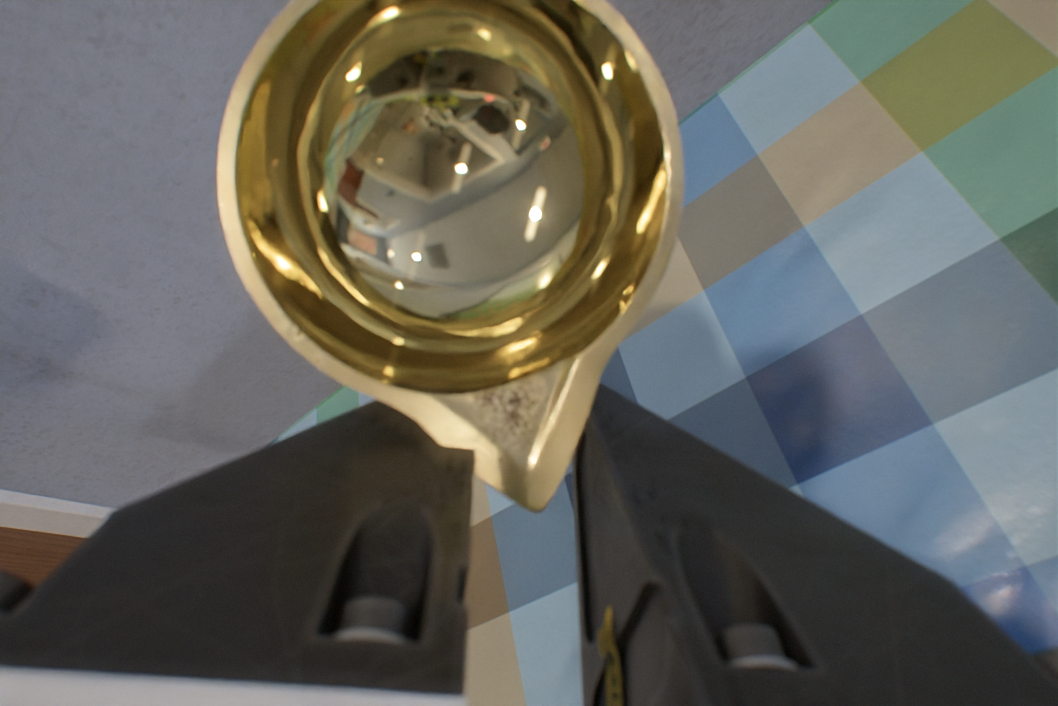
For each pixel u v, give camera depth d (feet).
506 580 0.891
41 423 2.060
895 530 0.612
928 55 0.750
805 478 0.681
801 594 0.185
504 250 0.310
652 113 0.254
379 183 0.303
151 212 1.503
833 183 0.773
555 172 0.303
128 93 1.272
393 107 0.295
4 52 1.169
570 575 0.827
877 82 0.780
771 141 0.851
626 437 0.275
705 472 0.253
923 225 0.689
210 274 1.693
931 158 0.708
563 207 0.303
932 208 0.689
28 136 1.302
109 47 1.197
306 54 0.258
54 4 1.123
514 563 0.892
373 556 0.187
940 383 0.629
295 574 0.164
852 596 0.188
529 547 0.885
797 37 0.880
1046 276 0.602
